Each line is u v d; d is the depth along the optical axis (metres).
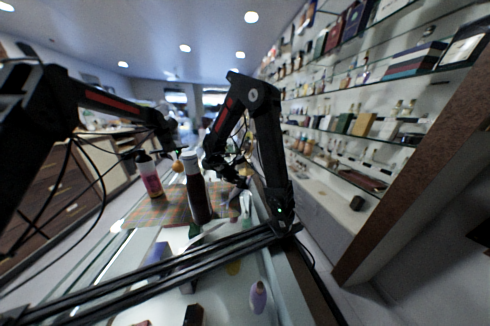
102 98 0.277
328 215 1.002
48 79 0.193
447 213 0.588
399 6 0.563
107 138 1.569
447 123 0.438
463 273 0.553
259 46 2.497
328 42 0.955
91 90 0.257
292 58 1.475
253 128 3.402
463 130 0.409
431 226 0.635
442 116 0.447
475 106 0.388
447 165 0.451
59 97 0.206
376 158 0.851
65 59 3.181
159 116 0.430
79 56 3.294
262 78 2.911
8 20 1.989
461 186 0.535
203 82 5.721
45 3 1.635
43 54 2.790
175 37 2.291
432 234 0.633
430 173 0.479
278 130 0.276
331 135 1.201
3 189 0.171
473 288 0.532
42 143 0.201
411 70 0.532
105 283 0.234
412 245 0.703
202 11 1.676
